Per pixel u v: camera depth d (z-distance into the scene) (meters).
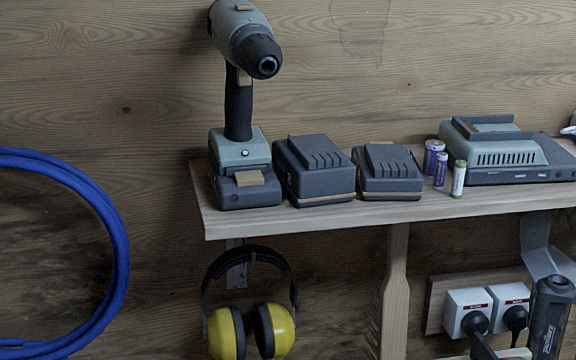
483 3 0.990
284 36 0.946
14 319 1.043
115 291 0.965
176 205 1.020
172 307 1.096
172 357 1.139
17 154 0.893
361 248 1.128
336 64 0.981
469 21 0.997
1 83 0.890
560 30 1.036
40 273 1.019
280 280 1.120
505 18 1.008
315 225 0.850
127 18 0.890
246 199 0.848
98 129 0.944
